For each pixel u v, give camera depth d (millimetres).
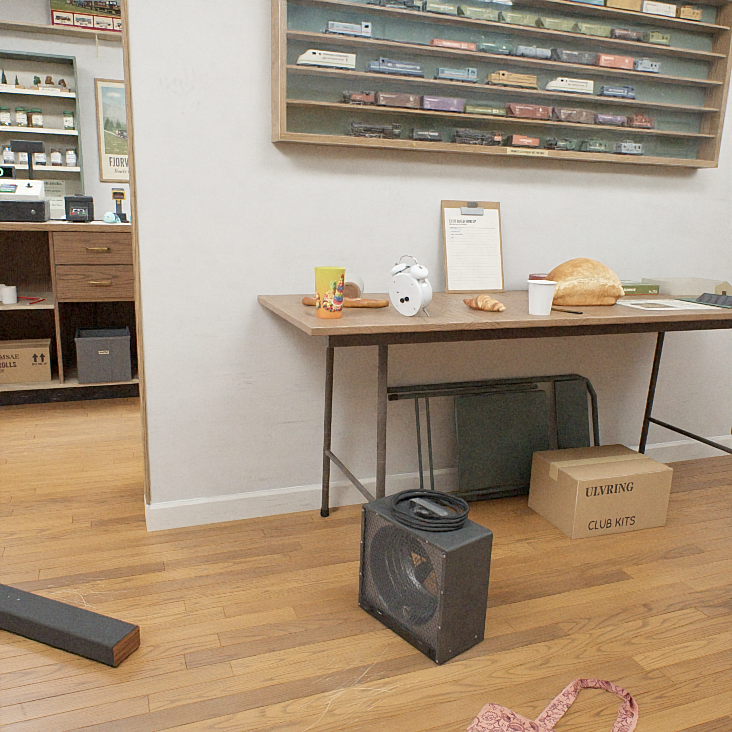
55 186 5258
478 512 2406
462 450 2436
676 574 2028
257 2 1967
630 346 2741
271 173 2090
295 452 2329
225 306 2133
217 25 1944
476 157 2318
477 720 1417
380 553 1789
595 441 2685
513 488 2518
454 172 2302
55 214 5304
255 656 1605
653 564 2082
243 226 2097
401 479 2489
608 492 2228
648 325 2021
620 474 2233
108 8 5056
